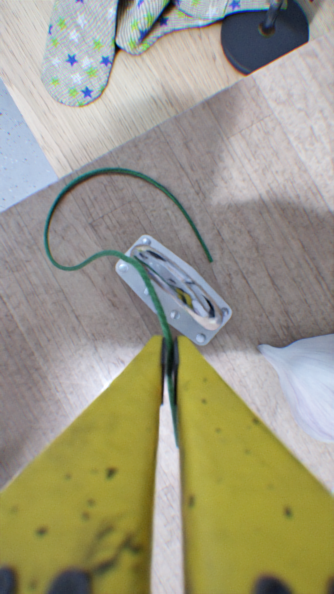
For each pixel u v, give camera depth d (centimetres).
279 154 20.1
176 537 19.2
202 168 20.0
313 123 20.2
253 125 20.1
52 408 19.3
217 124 20.1
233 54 34.4
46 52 34.7
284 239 19.9
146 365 7.3
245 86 20.2
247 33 34.2
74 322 19.5
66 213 19.7
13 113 111.7
